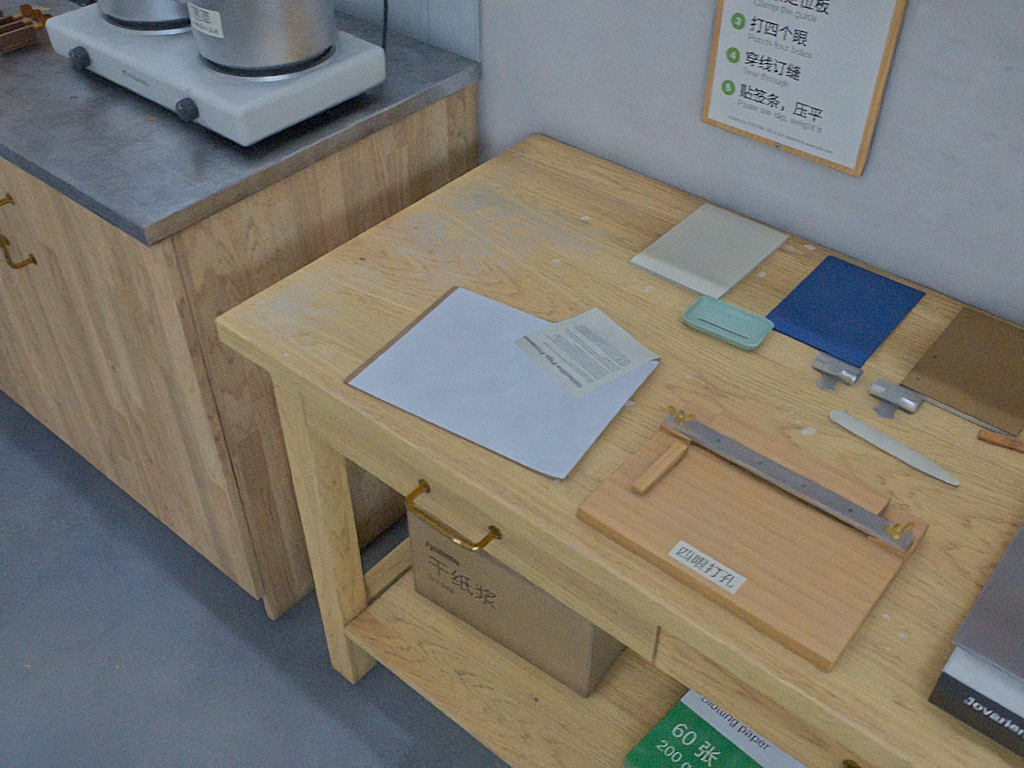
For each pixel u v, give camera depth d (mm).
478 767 1620
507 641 1572
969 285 1245
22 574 1904
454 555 1523
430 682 1543
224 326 1219
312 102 1400
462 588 1566
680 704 1486
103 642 1793
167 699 1709
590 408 1100
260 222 1387
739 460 1007
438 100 1548
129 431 1740
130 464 1836
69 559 1931
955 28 1100
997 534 977
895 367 1162
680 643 1015
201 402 1454
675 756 1425
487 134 1665
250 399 1525
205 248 1332
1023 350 1171
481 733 1480
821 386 1135
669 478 1006
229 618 1831
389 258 1322
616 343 1187
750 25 1243
